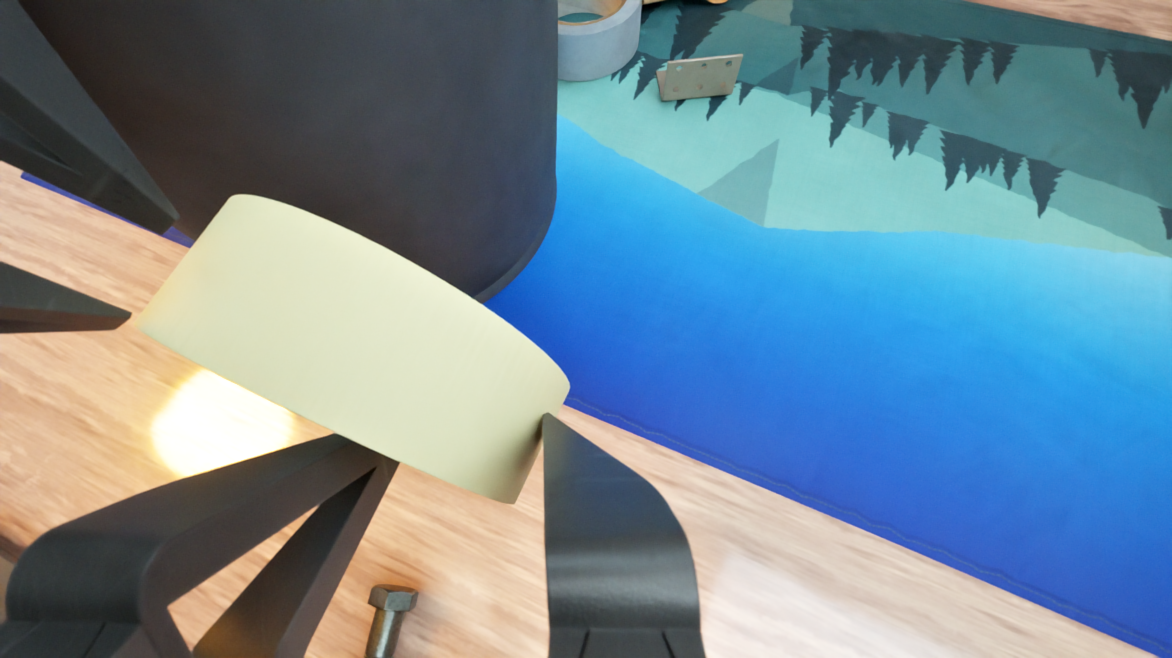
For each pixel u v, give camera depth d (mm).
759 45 466
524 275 381
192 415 352
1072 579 282
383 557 308
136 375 367
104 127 106
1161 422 313
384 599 274
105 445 347
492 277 351
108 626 67
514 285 378
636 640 63
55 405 361
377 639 272
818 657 275
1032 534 292
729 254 379
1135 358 330
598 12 493
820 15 478
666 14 490
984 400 325
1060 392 324
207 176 197
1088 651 269
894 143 412
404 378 107
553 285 377
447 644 287
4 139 104
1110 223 371
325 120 185
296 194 213
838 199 393
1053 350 335
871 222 383
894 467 311
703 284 370
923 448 315
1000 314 348
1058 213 377
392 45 174
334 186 214
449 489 322
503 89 231
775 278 368
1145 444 309
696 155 418
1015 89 428
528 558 303
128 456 343
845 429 322
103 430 351
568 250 388
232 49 153
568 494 83
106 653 64
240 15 145
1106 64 433
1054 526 293
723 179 407
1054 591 281
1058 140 404
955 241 372
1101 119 410
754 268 373
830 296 360
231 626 98
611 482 87
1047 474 305
